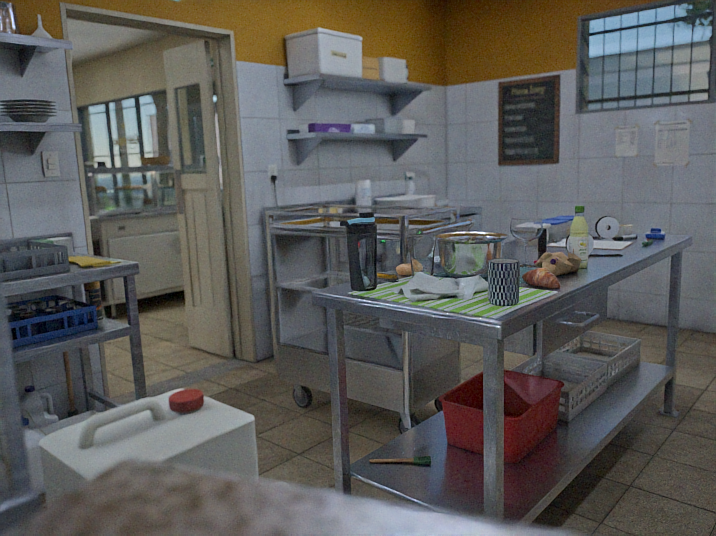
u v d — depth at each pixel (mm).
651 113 4156
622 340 2929
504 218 5027
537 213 4825
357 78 3898
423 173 5077
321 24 4066
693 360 3598
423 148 5047
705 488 2233
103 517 489
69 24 7085
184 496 516
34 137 2715
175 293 6133
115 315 5155
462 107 5133
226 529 467
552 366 2723
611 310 4546
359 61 3928
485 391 1529
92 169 4998
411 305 1633
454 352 2875
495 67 4882
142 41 8166
